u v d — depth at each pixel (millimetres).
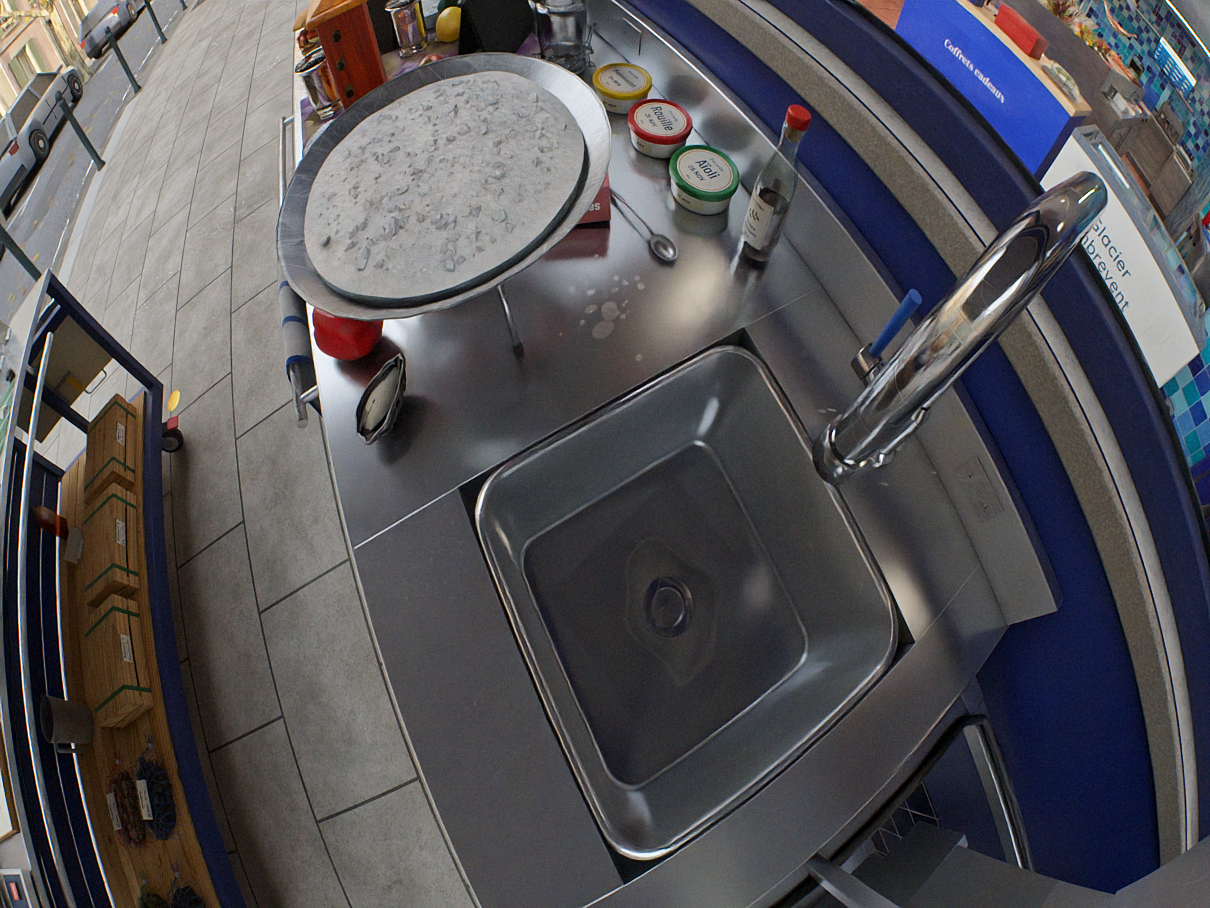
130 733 816
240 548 1284
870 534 435
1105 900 142
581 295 526
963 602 407
